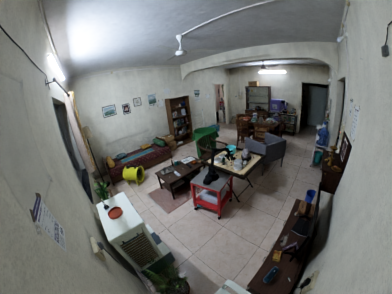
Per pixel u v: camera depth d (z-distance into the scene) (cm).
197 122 571.8
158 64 386.0
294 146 405.9
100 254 55.0
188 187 287.6
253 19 134.7
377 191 29.1
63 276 18.0
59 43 90.3
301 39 175.7
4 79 14.4
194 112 548.9
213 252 153.2
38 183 32.0
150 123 430.4
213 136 367.2
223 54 325.3
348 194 64.4
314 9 77.2
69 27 74.3
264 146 268.2
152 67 386.0
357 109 72.8
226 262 137.5
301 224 119.8
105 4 68.1
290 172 287.3
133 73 351.2
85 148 186.1
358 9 27.8
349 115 98.4
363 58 47.4
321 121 551.0
